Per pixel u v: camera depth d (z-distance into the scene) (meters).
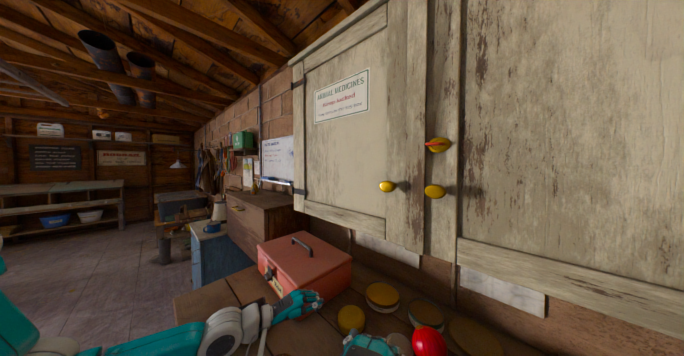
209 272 1.161
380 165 0.372
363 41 0.394
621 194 0.181
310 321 0.471
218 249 1.195
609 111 0.184
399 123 0.334
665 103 0.164
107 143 2.890
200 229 1.271
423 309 0.483
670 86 0.162
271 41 1.110
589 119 0.193
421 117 0.298
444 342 0.373
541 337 0.400
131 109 2.233
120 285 1.530
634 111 0.175
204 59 1.558
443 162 0.285
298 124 0.564
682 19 0.158
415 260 0.583
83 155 2.726
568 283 0.201
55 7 1.187
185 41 1.253
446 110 0.280
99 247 2.214
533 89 0.220
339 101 0.448
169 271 1.727
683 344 0.291
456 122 0.271
